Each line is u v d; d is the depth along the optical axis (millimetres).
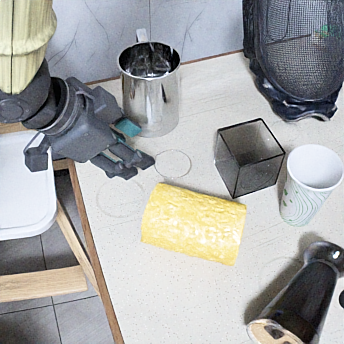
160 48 674
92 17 1170
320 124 672
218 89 765
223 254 421
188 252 441
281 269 445
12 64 308
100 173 595
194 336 376
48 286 804
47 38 313
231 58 851
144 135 658
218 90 762
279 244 479
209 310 404
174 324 390
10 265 1130
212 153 628
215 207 450
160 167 605
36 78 347
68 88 408
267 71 667
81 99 421
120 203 547
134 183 579
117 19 1203
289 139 646
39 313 993
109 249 482
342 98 728
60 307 1018
